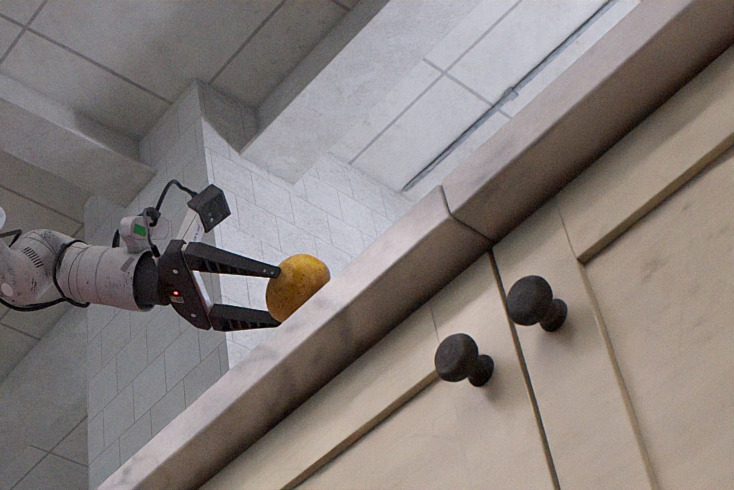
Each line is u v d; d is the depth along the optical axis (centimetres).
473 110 405.7
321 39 384.1
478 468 77.6
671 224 70.2
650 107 73.4
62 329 483.5
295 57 389.9
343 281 89.6
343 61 355.5
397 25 344.8
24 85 398.6
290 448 95.8
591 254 75.1
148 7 375.0
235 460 101.8
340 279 90.0
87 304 152.7
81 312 473.6
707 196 68.3
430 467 82.7
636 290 71.3
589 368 71.9
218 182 369.8
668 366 67.6
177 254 140.3
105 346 390.8
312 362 93.3
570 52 384.7
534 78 393.9
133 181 401.4
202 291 145.4
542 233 78.7
